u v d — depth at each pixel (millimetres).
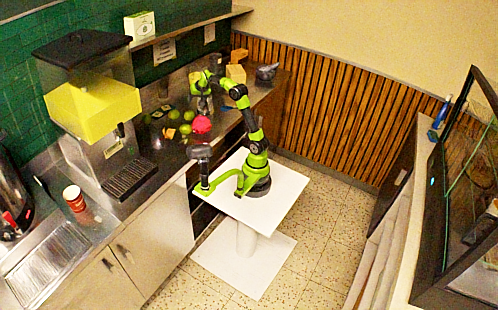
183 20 1562
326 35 1842
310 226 2121
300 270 1829
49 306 729
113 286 1084
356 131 2150
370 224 1980
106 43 785
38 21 845
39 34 880
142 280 1305
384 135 2031
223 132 1489
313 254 1930
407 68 1655
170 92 1773
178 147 1364
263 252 1913
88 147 961
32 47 877
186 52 1854
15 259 739
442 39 1392
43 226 853
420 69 1603
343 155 2346
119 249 1047
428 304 686
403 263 879
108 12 1165
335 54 1891
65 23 977
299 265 1859
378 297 1048
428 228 908
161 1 1437
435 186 1026
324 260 1894
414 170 1304
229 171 1062
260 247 1943
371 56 1755
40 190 954
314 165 2581
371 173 2289
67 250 850
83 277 882
